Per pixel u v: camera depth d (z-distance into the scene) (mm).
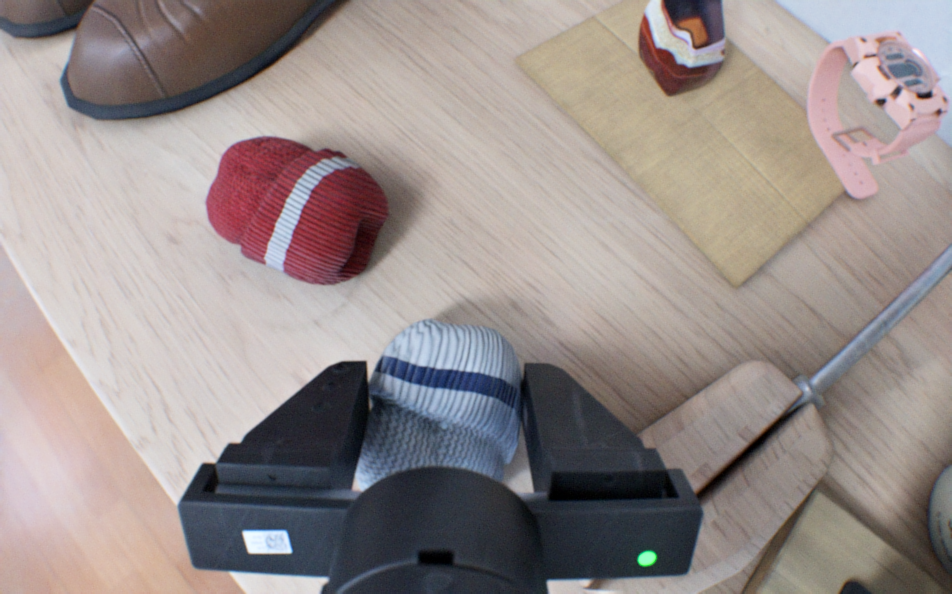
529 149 345
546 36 376
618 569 184
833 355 284
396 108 351
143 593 1014
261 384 292
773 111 360
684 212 331
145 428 281
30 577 1005
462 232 325
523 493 192
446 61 365
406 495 159
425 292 312
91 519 1052
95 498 1066
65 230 315
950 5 314
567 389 243
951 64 338
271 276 311
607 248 326
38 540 1030
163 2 309
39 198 321
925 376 309
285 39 354
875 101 288
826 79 342
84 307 300
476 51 368
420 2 381
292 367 296
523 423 262
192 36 316
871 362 311
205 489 181
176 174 330
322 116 347
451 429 245
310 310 306
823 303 321
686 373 304
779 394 266
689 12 311
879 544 261
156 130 340
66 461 1086
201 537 178
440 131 346
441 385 245
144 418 283
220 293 307
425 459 240
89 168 329
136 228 317
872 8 357
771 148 350
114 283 306
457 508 153
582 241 326
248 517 175
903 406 303
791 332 314
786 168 346
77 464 1085
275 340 300
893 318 279
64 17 355
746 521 246
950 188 356
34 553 1021
